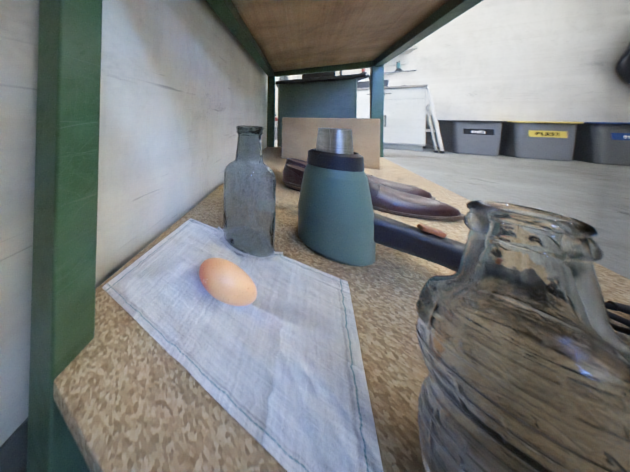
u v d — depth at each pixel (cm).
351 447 11.4
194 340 16.6
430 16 55.0
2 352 16.6
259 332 17.4
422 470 10.7
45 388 14.5
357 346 16.4
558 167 135.1
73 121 15.2
